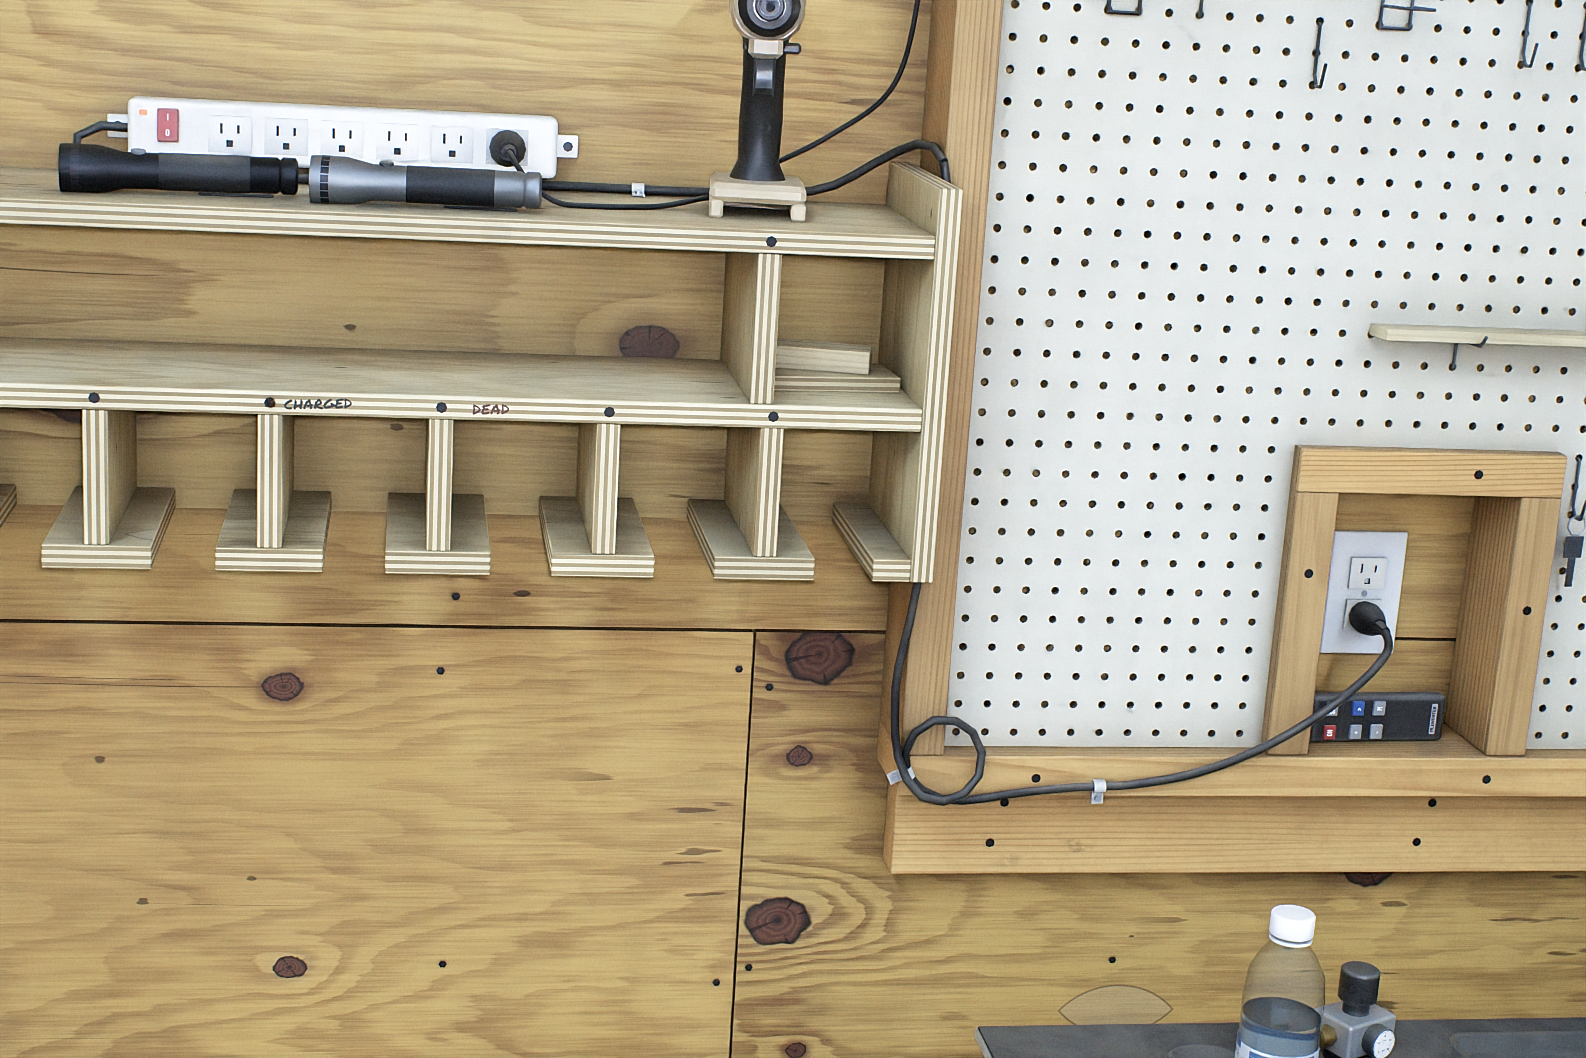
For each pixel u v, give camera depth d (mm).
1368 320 1985
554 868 2075
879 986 2152
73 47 1840
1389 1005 2239
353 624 1999
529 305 1932
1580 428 2117
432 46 1881
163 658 1974
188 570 1958
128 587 1954
